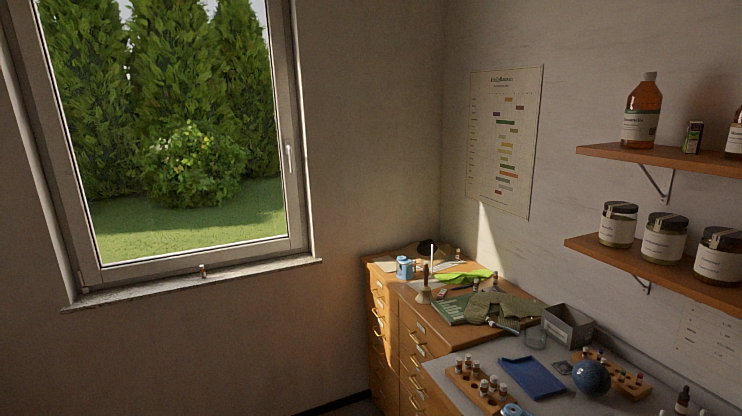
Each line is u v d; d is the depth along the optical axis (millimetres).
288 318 1953
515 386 1136
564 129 1342
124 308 1628
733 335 969
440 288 1665
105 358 1650
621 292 1233
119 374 1690
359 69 1766
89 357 1623
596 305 1324
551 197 1436
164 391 1792
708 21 929
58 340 1559
